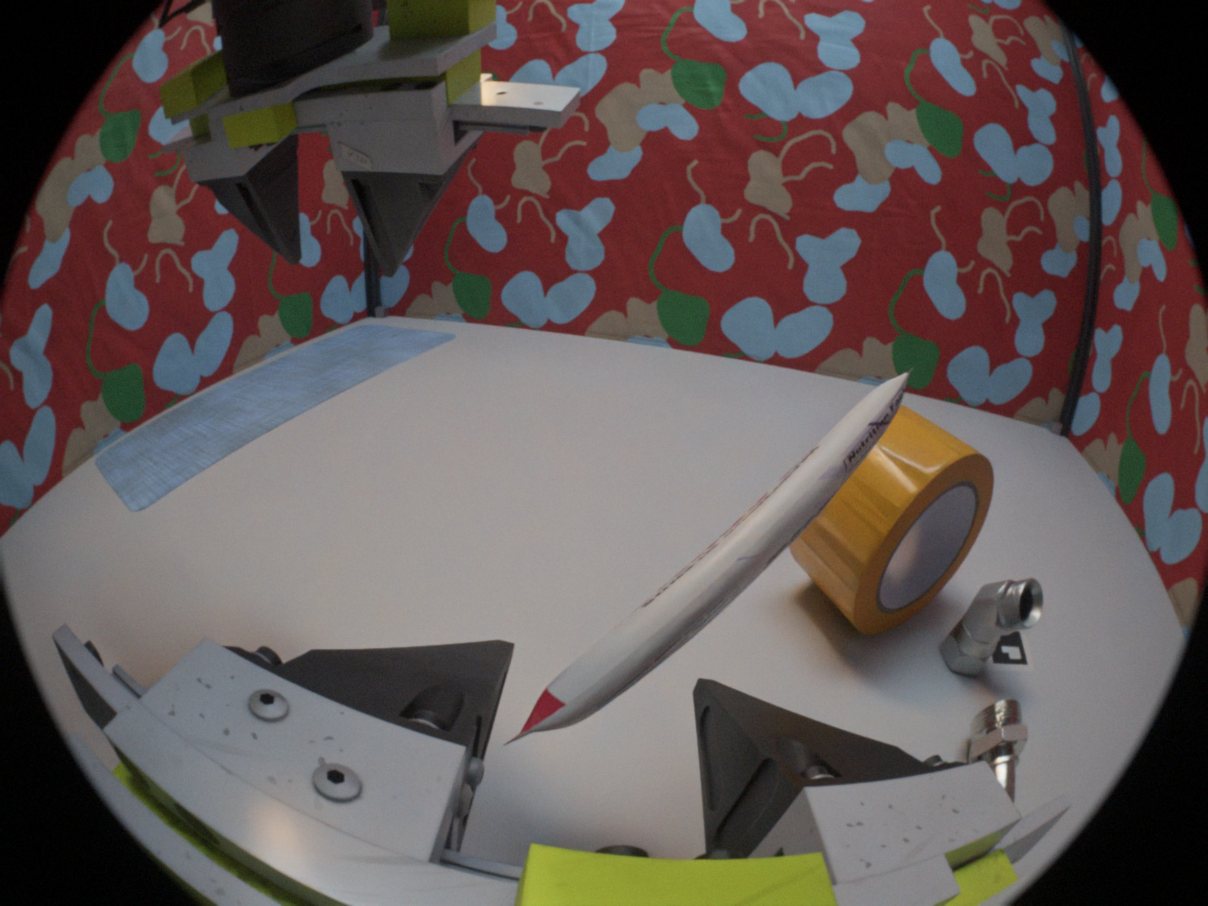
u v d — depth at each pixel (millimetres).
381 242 181
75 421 318
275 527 308
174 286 443
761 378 622
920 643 241
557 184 660
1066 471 434
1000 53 349
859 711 205
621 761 188
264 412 470
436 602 268
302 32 94
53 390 274
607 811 165
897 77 449
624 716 210
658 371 621
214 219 473
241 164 141
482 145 664
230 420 449
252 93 103
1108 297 397
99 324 335
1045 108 357
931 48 404
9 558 160
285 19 85
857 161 524
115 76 185
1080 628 218
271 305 618
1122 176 276
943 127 456
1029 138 399
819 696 217
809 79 495
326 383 546
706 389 576
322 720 51
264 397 505
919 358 598
